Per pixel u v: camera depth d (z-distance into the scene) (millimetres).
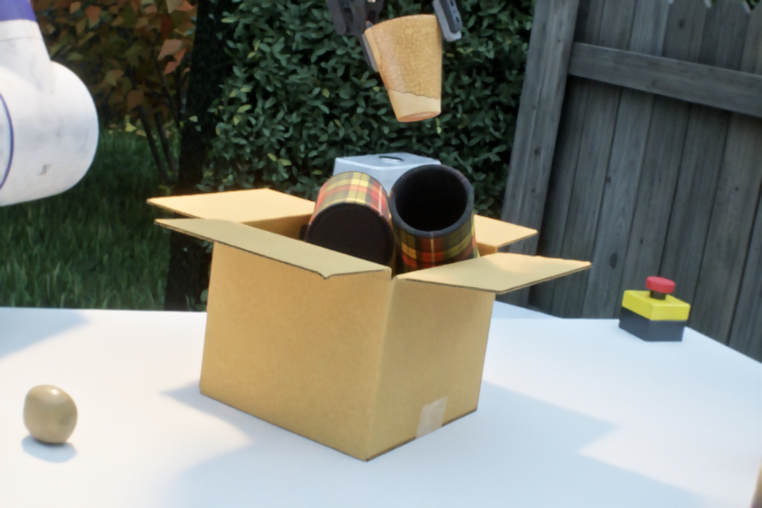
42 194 1201
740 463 1081
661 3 2710
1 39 1116
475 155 3292
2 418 915
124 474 853
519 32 3231
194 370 1116
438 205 1067
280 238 968
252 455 932
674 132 2650
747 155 2411
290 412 994
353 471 932
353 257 942
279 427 1003
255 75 2860
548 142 3042
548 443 1065
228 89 2875
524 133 3042
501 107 3276
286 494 867
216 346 1035
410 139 3201
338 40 2949
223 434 966
